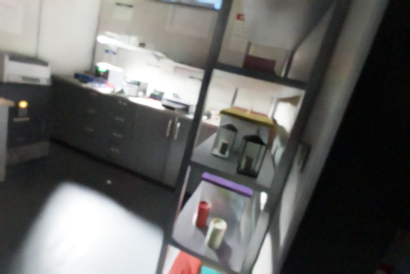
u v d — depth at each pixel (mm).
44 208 1515
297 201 522
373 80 366
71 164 2212
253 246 768
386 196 384
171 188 2209
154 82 2706
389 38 351
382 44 355
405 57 348
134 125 2170
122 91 2181
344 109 387
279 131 1189
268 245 665
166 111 2007
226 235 995
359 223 403
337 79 503
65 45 2481
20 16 1965
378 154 378
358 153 388
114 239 1405
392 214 385
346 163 396
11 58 1682
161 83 2679
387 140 372
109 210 1671
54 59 2404
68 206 1596
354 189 397
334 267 427
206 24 2415
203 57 2478
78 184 1901
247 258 782
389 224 388
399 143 367
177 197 834
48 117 2116
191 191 2080
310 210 426
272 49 2248
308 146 548
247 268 787
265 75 680
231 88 2431
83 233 1388
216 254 862
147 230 1565
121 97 2134
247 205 1327
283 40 1412
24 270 1066
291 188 609
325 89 573
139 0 2615
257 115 1312
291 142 682
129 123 2185
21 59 1753
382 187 384
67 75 2624
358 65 384
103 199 1786
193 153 813
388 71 358
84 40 2709
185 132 2014
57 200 1629
